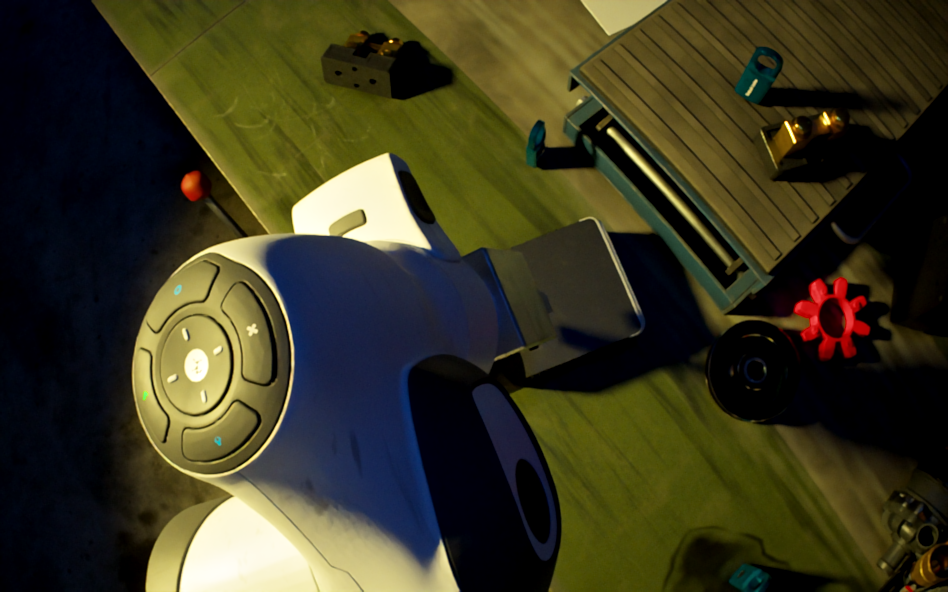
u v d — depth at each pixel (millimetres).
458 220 691
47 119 1441
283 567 259
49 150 1425
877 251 619
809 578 585
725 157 525
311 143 727
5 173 1438
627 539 622
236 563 272
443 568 234
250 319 219
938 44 507
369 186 364
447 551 234
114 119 1408
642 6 694
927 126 626
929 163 620
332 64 698
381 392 241
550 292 620
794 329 623
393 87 706
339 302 237
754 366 623
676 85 541
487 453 246
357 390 232
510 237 680
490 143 698
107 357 1325
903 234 616
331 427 224
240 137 741
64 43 1470
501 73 707
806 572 587
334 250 260
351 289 246
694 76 540
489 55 712
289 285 225
